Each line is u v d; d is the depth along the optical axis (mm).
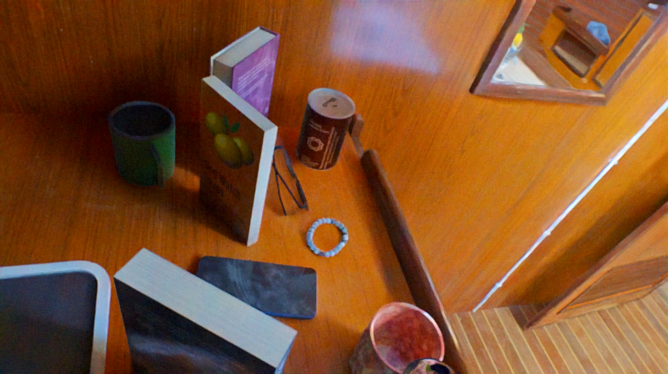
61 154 608
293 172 650
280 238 599
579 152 1053
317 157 696
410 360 492
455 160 964
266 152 463
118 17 577
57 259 498
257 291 522
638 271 1556
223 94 465
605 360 1655
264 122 448
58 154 606
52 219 532
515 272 1491
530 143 982
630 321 1831
